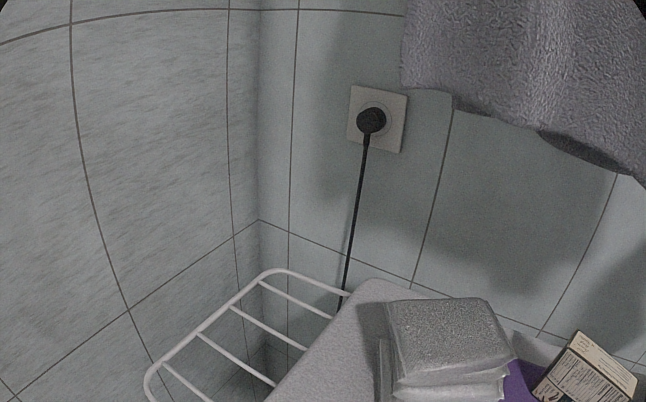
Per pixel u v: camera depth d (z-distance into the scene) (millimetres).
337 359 337
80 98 284
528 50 156
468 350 253
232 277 664
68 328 340
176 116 422
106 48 287
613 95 142
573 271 385
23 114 225
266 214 665
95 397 396
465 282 495
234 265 658
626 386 182
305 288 697
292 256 676
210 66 439
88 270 360
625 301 341
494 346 256
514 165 386
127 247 413
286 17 461
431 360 245
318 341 358
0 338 236
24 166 245
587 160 199
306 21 449
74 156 302
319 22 440
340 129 503
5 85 192
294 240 654
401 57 211
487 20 169
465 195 442
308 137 539
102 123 323
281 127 558
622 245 325
